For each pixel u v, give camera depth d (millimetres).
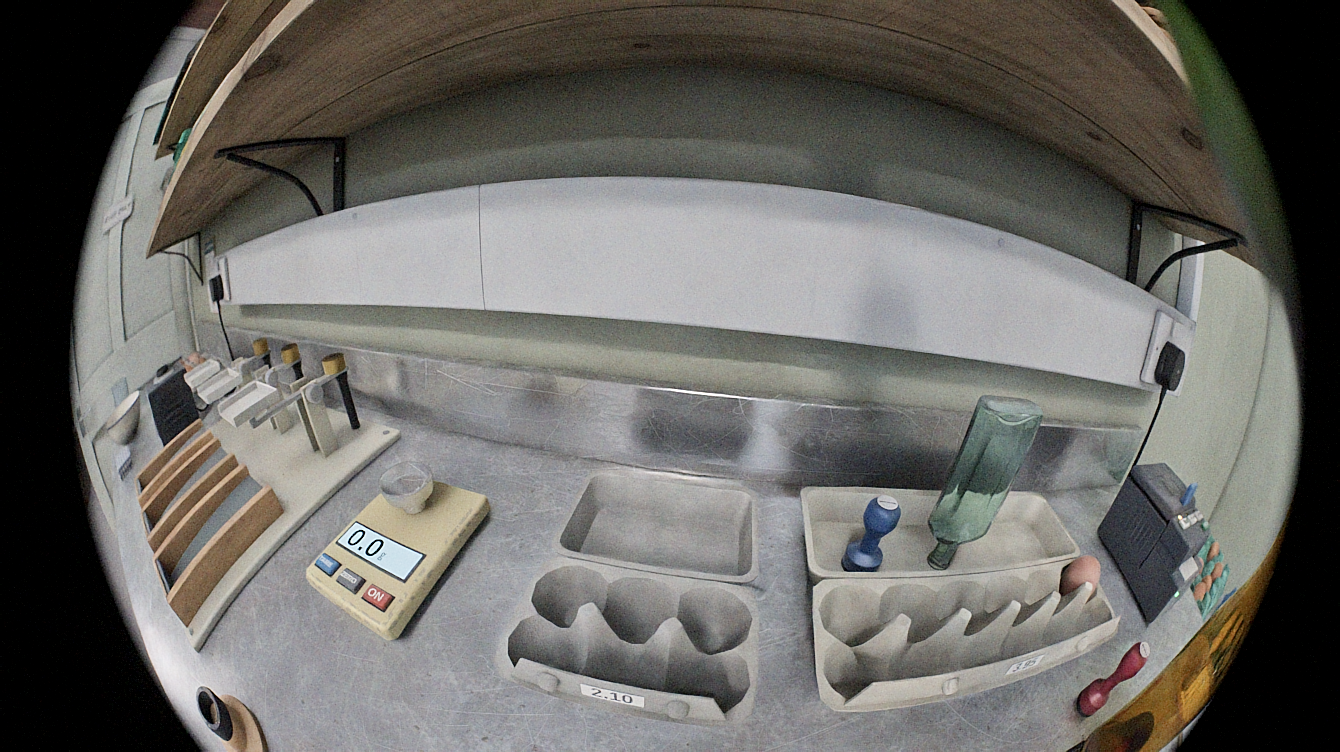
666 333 387
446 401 436
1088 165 225
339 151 338
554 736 160
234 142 149
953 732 142
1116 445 330
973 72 173
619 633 230
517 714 168
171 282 429
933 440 369
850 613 247
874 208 249
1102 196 246
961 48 147
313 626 165
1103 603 164
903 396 377
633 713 159
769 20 182
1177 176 97
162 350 415
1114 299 226
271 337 469
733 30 204
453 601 239
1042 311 250
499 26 175
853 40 187
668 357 396
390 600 199
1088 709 90
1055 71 112
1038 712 124
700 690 202
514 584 268
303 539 238
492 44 203
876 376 373
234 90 73
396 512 281
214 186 221
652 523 349
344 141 335
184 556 101
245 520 187
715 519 356
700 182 261
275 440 340
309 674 125
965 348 276
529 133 326
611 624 227
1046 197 270
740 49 237
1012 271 245
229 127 114
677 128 312
